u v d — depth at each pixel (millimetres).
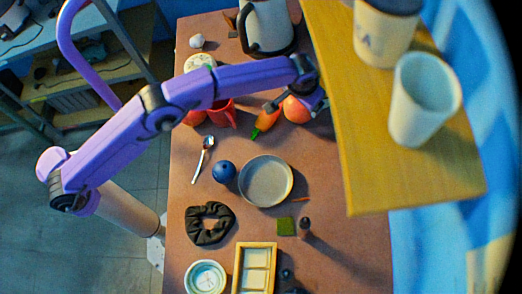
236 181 794
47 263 1966
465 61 237
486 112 210
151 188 1914
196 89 502
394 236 563
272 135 806
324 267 625
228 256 724
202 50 1014
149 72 1646
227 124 849
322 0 400
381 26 268
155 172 1949
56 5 1612
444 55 287
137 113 527
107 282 1764
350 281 586
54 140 2392
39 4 1710
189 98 514
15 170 2434
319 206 686
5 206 2320
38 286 1919
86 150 606
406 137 264
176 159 885
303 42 883
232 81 503
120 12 1961
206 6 1904
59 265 1927
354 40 355
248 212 750
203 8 1922
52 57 2031
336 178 695
